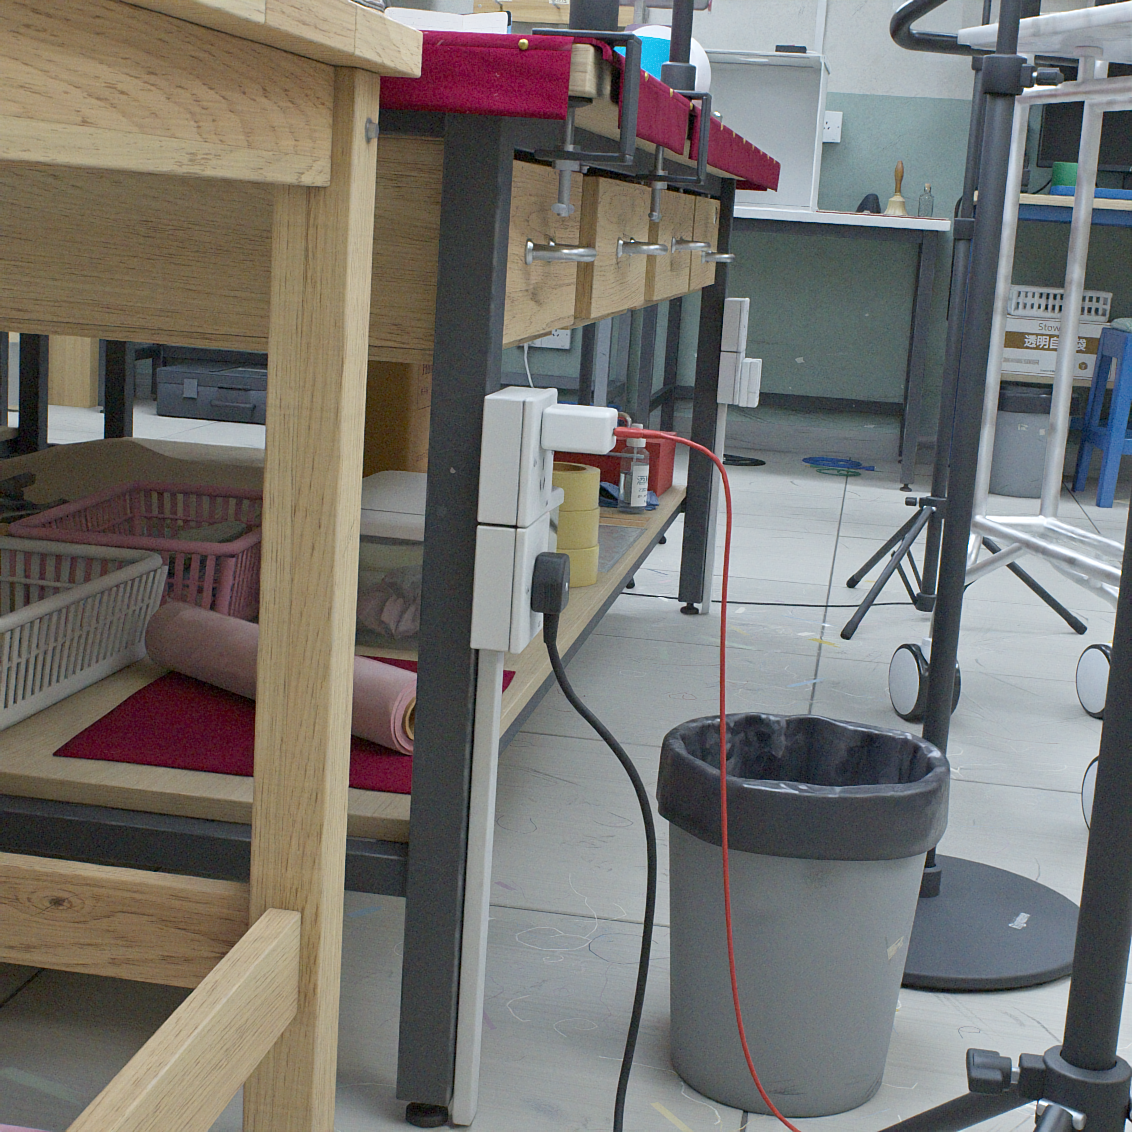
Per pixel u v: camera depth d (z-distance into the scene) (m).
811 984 1.367
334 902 1.206
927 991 1.648
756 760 1.522
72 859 1.836
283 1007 1.162
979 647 3.059
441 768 1.291
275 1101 1.210
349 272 1.107
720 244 3.048
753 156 2.450
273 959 1.131
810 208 4.894
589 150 1.685
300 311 1.115
